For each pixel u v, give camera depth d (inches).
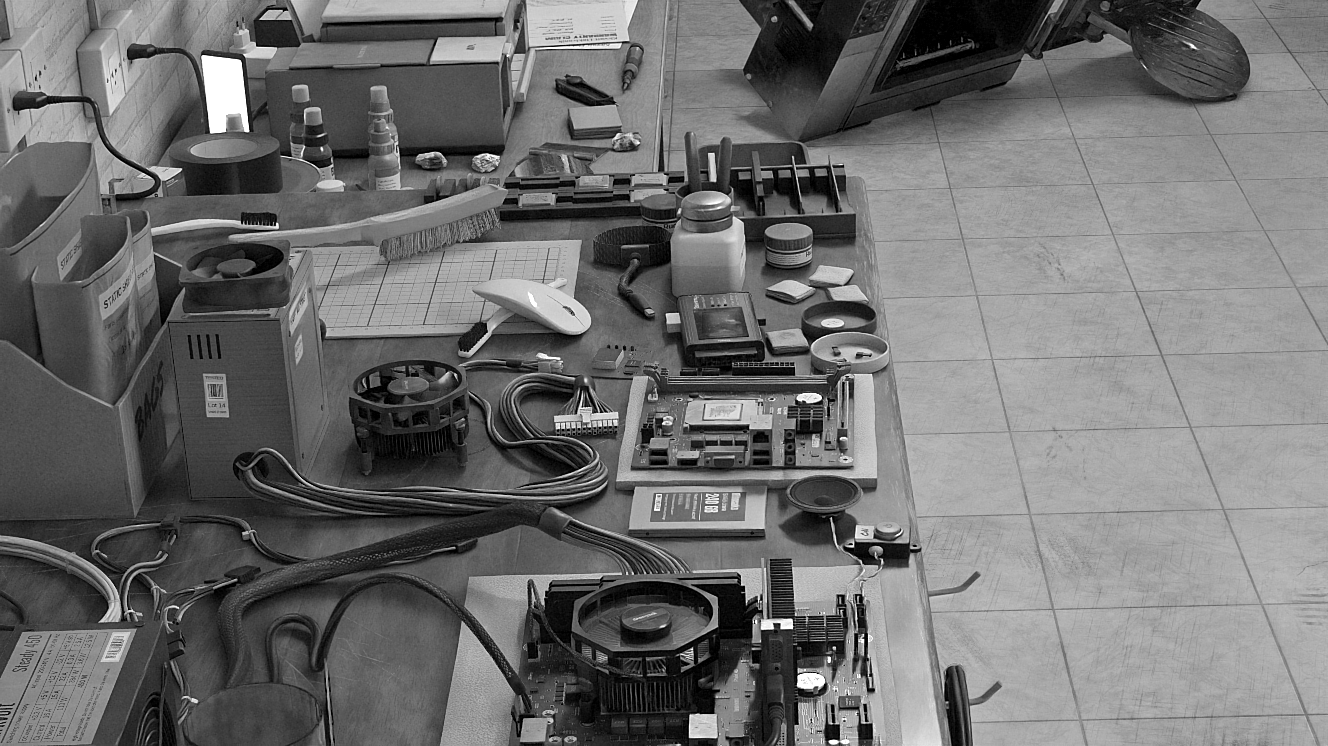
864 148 215.69
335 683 64.63
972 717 130.78
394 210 97.49
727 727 60.84
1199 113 220.91
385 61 123.42
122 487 73.38
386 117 120.47
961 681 65.52
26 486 73.49
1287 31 243.01
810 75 212.38
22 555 71.71
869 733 60.04
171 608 68.67
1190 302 181.25
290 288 73.97
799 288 87.68
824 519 71.67
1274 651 135.70
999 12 227.81
